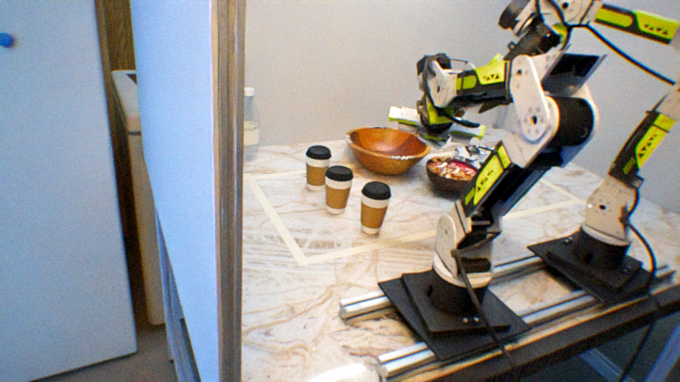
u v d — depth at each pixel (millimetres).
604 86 1404
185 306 700
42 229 1213
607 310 853
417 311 739
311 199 1129
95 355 1467
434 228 1062
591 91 1444
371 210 977
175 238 715
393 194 1197
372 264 913
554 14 820
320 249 942
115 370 1517
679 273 990
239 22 329
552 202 1247
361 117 1508
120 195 2079
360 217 1017
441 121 786
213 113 351
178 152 559
